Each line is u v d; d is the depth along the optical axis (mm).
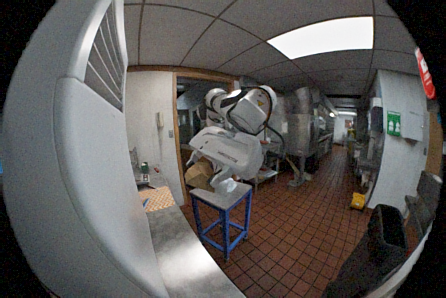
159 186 857
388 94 496
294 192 2126
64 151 51
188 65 1570
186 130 6713
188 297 181
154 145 1595
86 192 72
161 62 1324
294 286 551
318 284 464
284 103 2403
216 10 560
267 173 2554
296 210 1620
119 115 260
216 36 929
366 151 1667
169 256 321
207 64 1600
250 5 486
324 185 2150
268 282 671
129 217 195
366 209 941
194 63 1526
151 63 1279
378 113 736
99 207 89
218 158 248
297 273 675
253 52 1248
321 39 666
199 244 390
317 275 561
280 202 1896
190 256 333
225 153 247
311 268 666
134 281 92
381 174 771
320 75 1538
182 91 3001
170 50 1083
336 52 751
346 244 716
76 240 51
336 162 3405
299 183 2188
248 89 2201
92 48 63
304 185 2319
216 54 1312
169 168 1769
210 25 751
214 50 1209
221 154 250
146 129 1495
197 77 1748
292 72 1709
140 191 765
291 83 2292
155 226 463
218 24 742
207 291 207
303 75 1736
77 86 55
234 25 756
